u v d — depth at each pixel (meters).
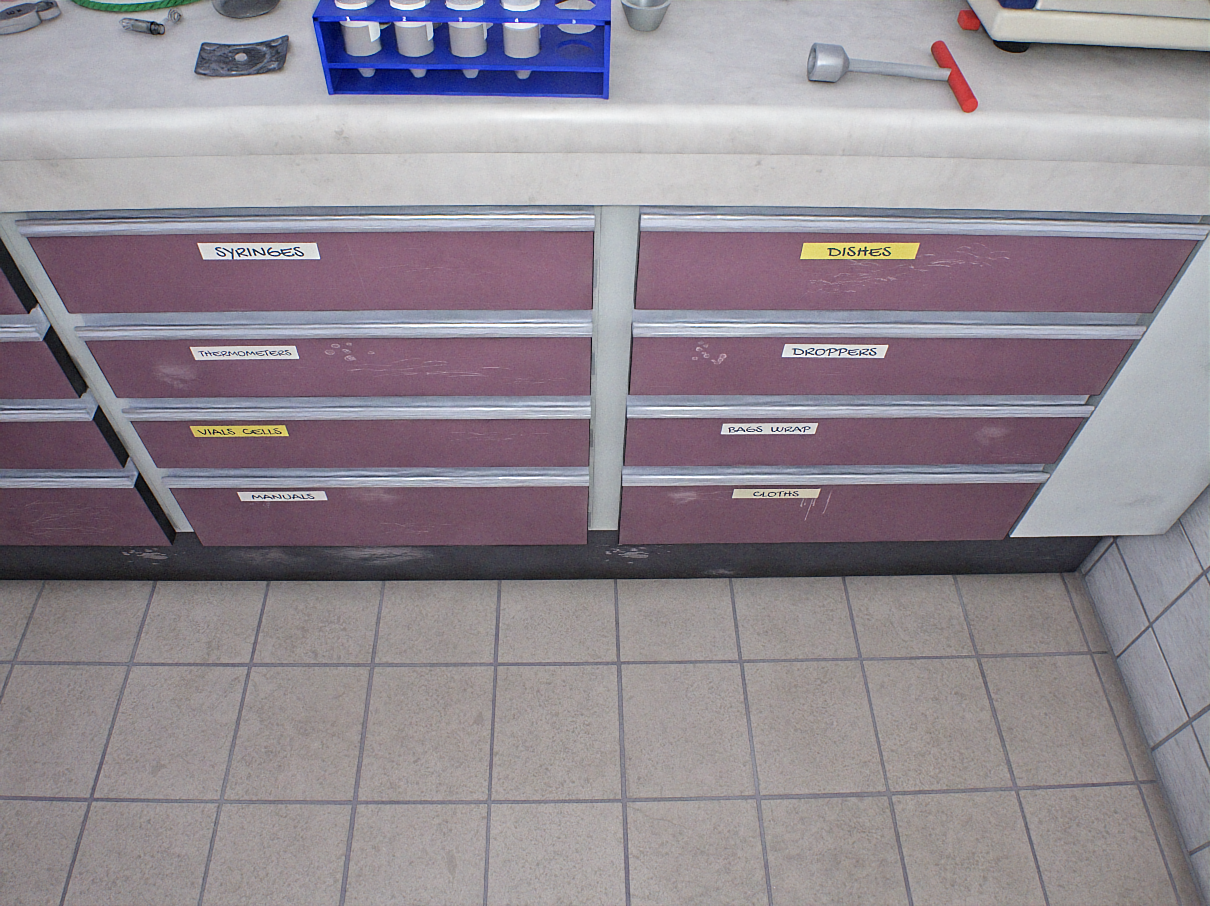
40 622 1.398
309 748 1.285
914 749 1.299
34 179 0.736
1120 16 0.729
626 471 1.125
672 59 0.752
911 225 0.815
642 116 0.704
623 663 1.379
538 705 1.334
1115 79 0.754
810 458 1.089
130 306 0.876
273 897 1.158
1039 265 0.858
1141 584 1.323
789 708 1.337
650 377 0.973
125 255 0.827
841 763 1.285
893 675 1.372
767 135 0.717
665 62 0.748
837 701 1.344
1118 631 1.381
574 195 0.773
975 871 1.192
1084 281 0.875
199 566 1.417
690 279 0.866
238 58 0.738
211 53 0.744
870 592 1.462
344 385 0.972
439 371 0.959
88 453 1.054
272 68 0.729
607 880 1.182
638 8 0.758
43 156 0.713
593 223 0.808
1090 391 1.003
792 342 0.935
